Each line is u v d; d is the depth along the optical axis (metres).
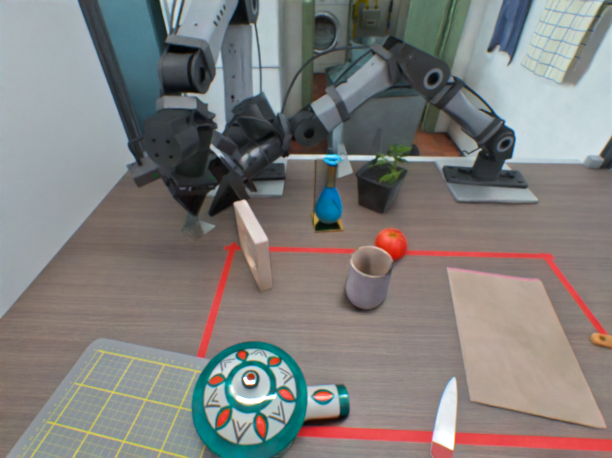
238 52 0.663
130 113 0.862
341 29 3.768
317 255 0.647
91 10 0.709
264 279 0.563
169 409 0.429
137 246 0.673
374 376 0.462
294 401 0.369
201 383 0.382
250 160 0.650
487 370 0.463
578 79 1.438
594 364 0.472
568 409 0.422
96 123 0.772
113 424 0.416
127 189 0.836
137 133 0.899
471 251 0.651
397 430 0.410
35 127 0.602
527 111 1.763
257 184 0.828
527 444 0.397
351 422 0.418
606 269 0.611
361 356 0.485
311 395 0.404
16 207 0.567
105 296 0.576
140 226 0.722
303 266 0.625
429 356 0.484
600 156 0.886
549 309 0.535
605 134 1.308
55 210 0.654
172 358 0.483
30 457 0.390
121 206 0.780
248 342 0.427
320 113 0.628
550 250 0.651
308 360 0.481
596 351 0.487
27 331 0.524
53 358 0.488
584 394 0.434
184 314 0.545
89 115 0.747
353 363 0.477
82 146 0.727
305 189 0.827
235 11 0.627
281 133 0.646
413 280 0.596
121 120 0.869
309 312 0.545
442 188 0.824
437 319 0.532
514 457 0.387
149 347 0.497
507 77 1.937
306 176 0.875
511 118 1.897
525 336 0.502
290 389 0.372
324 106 0.628
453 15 2.234
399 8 4.106
